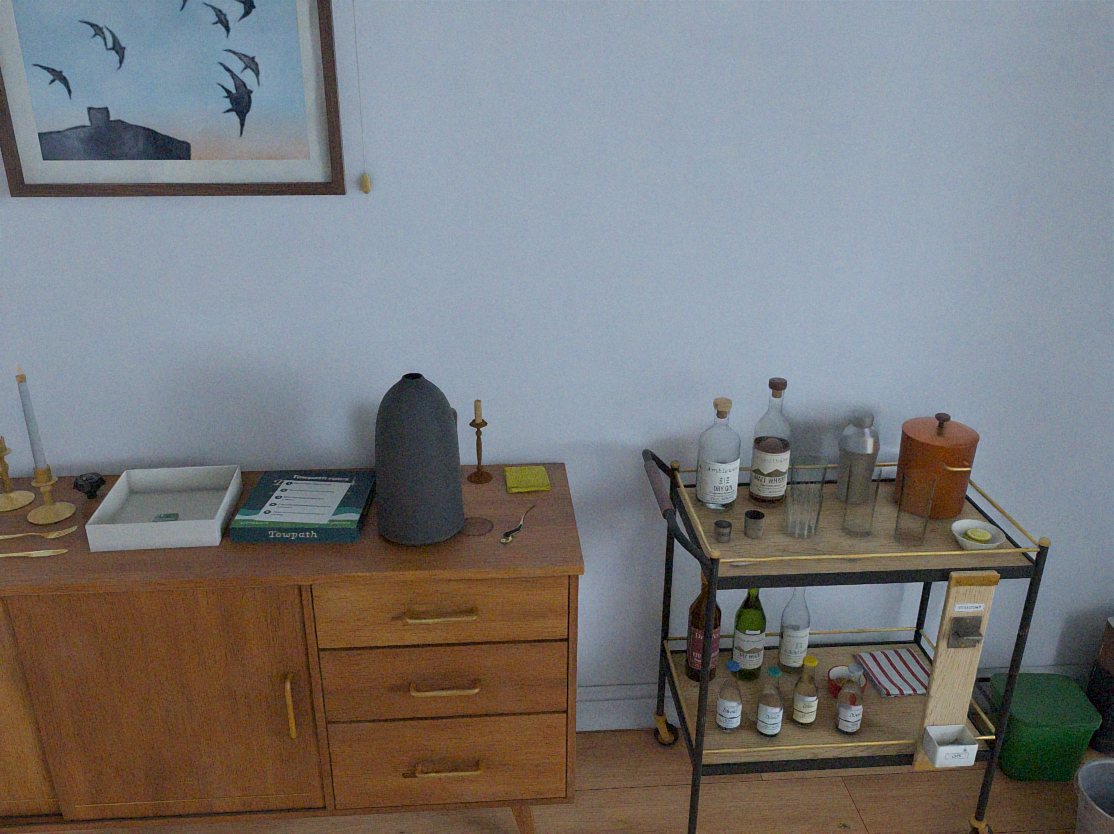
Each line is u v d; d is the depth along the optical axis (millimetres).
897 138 1961
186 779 1910
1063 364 2193
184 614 1761
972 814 2227
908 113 1943
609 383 2124
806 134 1943
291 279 1978
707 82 1889
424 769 1940
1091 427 2264
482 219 1960
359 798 1956
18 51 1765
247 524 1831
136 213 1902
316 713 1863
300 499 1926
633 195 1965
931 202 2019
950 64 1911
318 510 1883
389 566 1757
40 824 1920
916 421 2044
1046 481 2313
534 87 1867
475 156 1910
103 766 1882
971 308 2121
